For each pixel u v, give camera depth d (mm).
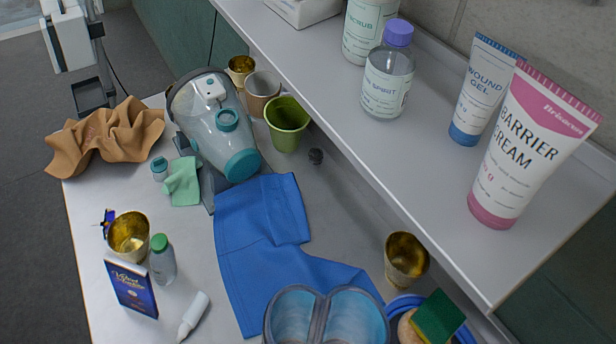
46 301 1545
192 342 722
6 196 1894
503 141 403
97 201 938
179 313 758
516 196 401
